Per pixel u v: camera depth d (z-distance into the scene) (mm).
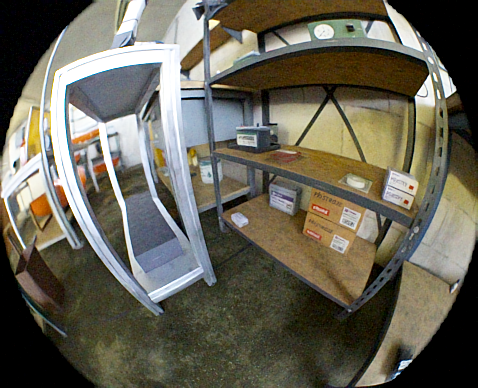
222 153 664
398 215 191
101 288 462
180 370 225
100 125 630
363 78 291
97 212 1164
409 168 327
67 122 135
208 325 423
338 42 153
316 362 229
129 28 150
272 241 681
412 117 246
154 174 1764
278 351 310
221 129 872
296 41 491
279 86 672
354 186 299
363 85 355
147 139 1555
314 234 643
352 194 280
